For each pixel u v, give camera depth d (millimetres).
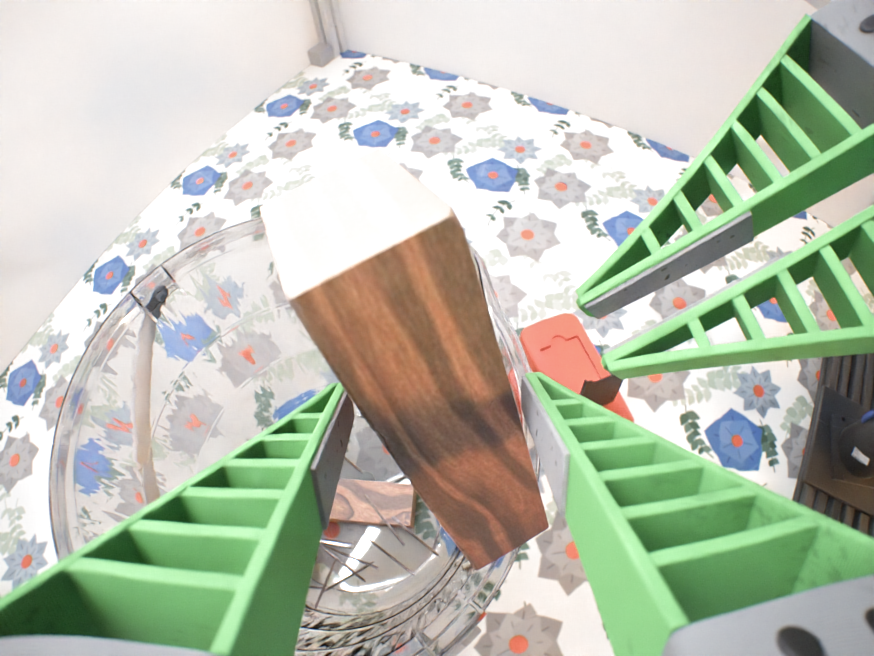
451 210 75
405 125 775
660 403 517
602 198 671
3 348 570
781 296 85
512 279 609
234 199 714
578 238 637
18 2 425
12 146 479
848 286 72
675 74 616
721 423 499
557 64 717
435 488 113
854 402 457
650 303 581
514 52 740
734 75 560
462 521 128
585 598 422
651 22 571
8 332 570
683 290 588
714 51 551
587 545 71
